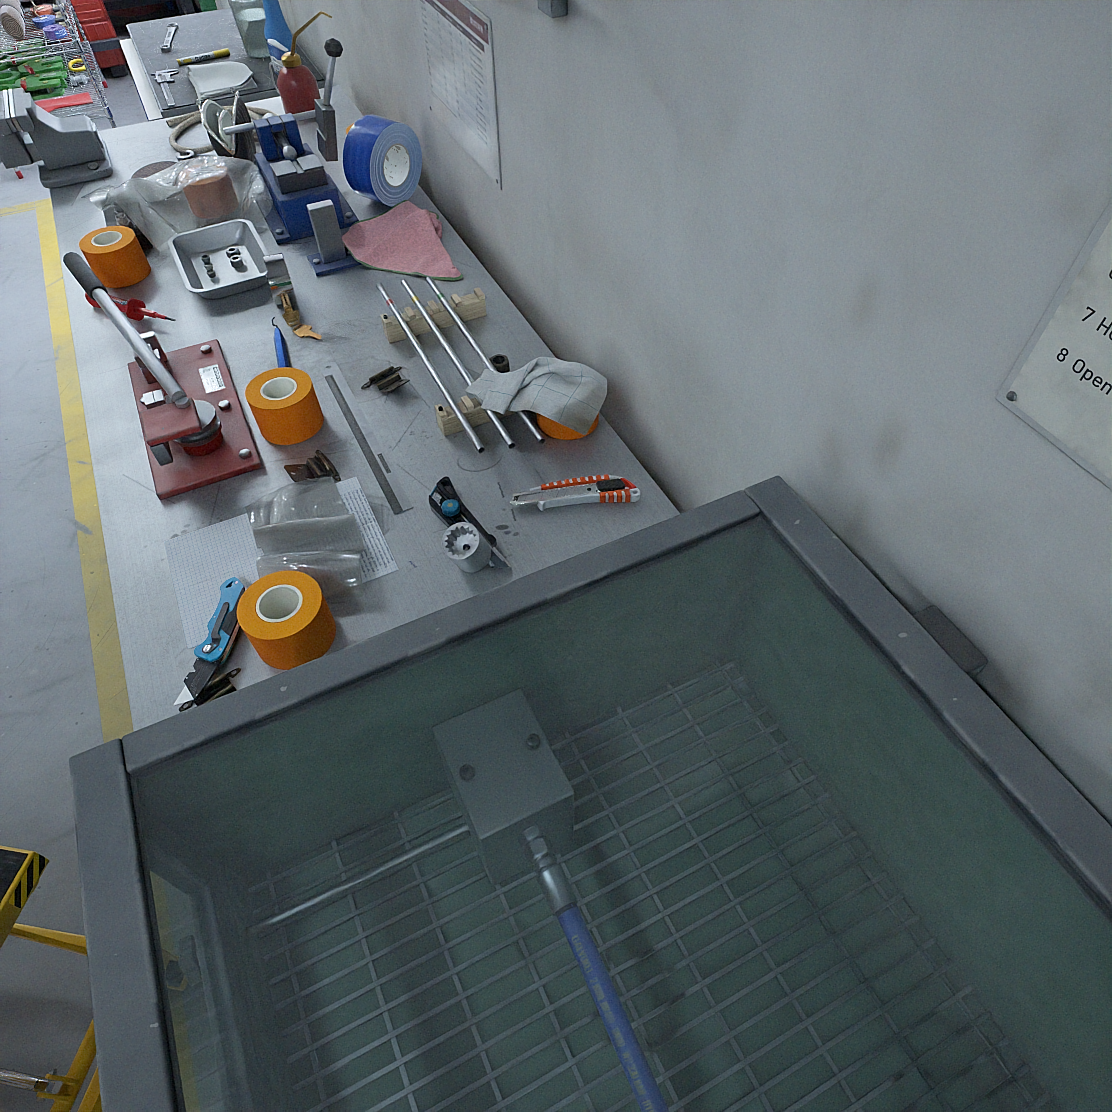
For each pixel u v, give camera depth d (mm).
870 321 575
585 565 623
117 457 996
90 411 1054
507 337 1151
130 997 433
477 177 1235
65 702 1753
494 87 1042
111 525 923
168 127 1625
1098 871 471
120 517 931
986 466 526
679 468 953
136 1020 426
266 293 1230
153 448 913
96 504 2138
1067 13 382
